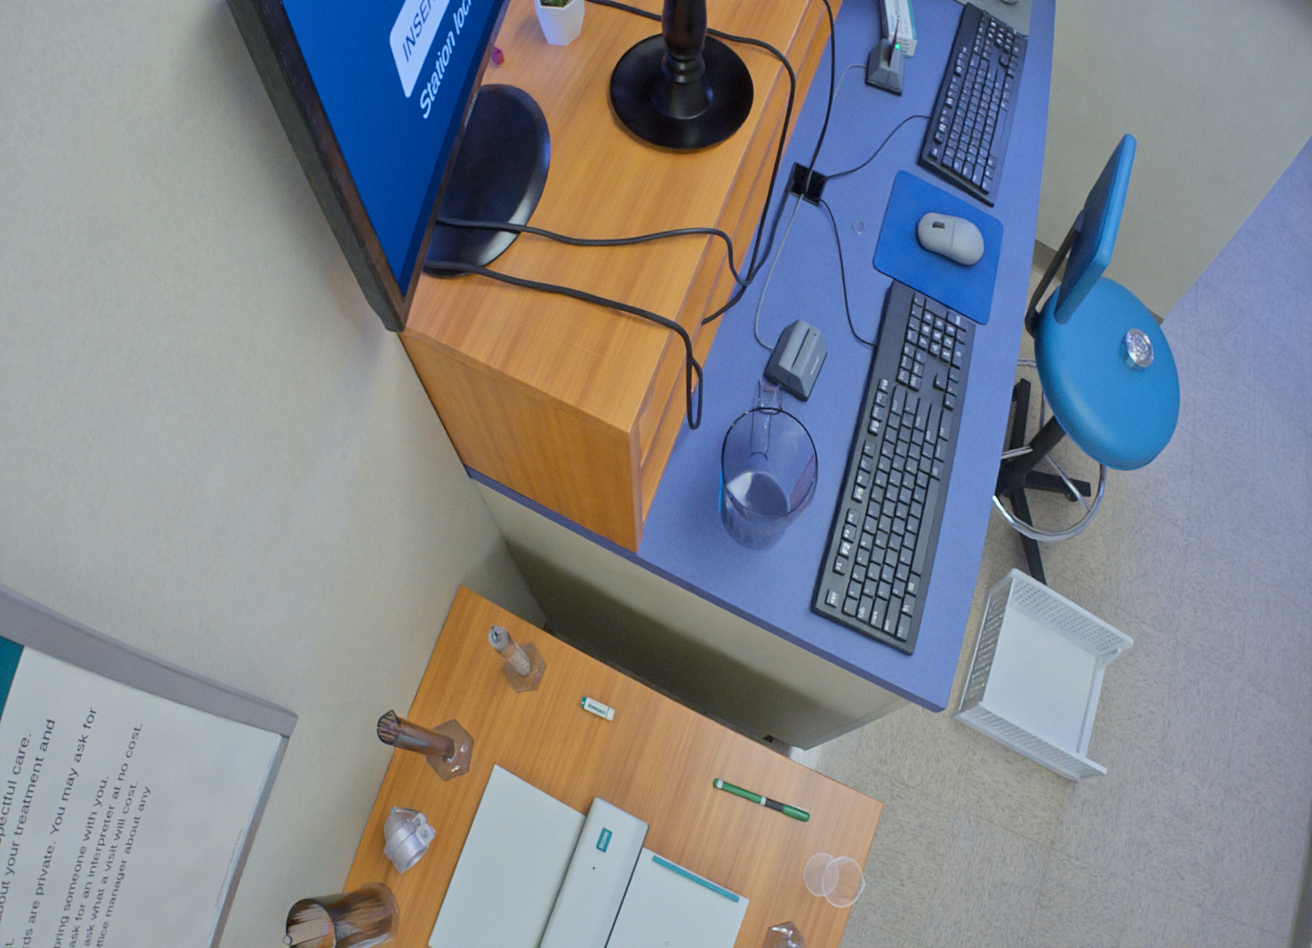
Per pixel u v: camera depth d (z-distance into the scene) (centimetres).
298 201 48.5
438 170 59.8
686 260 69.9
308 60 36.4
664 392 81.3
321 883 87.2
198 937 56.8
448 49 56.8
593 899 90.2
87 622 38.4
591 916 89.5
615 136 74.6
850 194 111.3
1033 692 176.6
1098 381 130.1
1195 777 169.7
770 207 109.9
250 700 58.4
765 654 106.0
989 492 97.0
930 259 107.6
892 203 110.6
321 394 59.9
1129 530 191.4
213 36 34.6
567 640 180.6
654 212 71.6
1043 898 161.8
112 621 40.9
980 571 187.3
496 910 93.2
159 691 45.4
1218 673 178.5
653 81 76.9
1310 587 186.4
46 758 34.6
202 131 36.8
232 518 52.3
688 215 71.5
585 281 69.0
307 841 80.2
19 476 30.3
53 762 35.3
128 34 28.5
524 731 102.3
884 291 106.0
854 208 110.4
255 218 44.6
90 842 39.9
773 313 104.3
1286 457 200.4
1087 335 133.2
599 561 105.5
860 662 90.0
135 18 28.5
